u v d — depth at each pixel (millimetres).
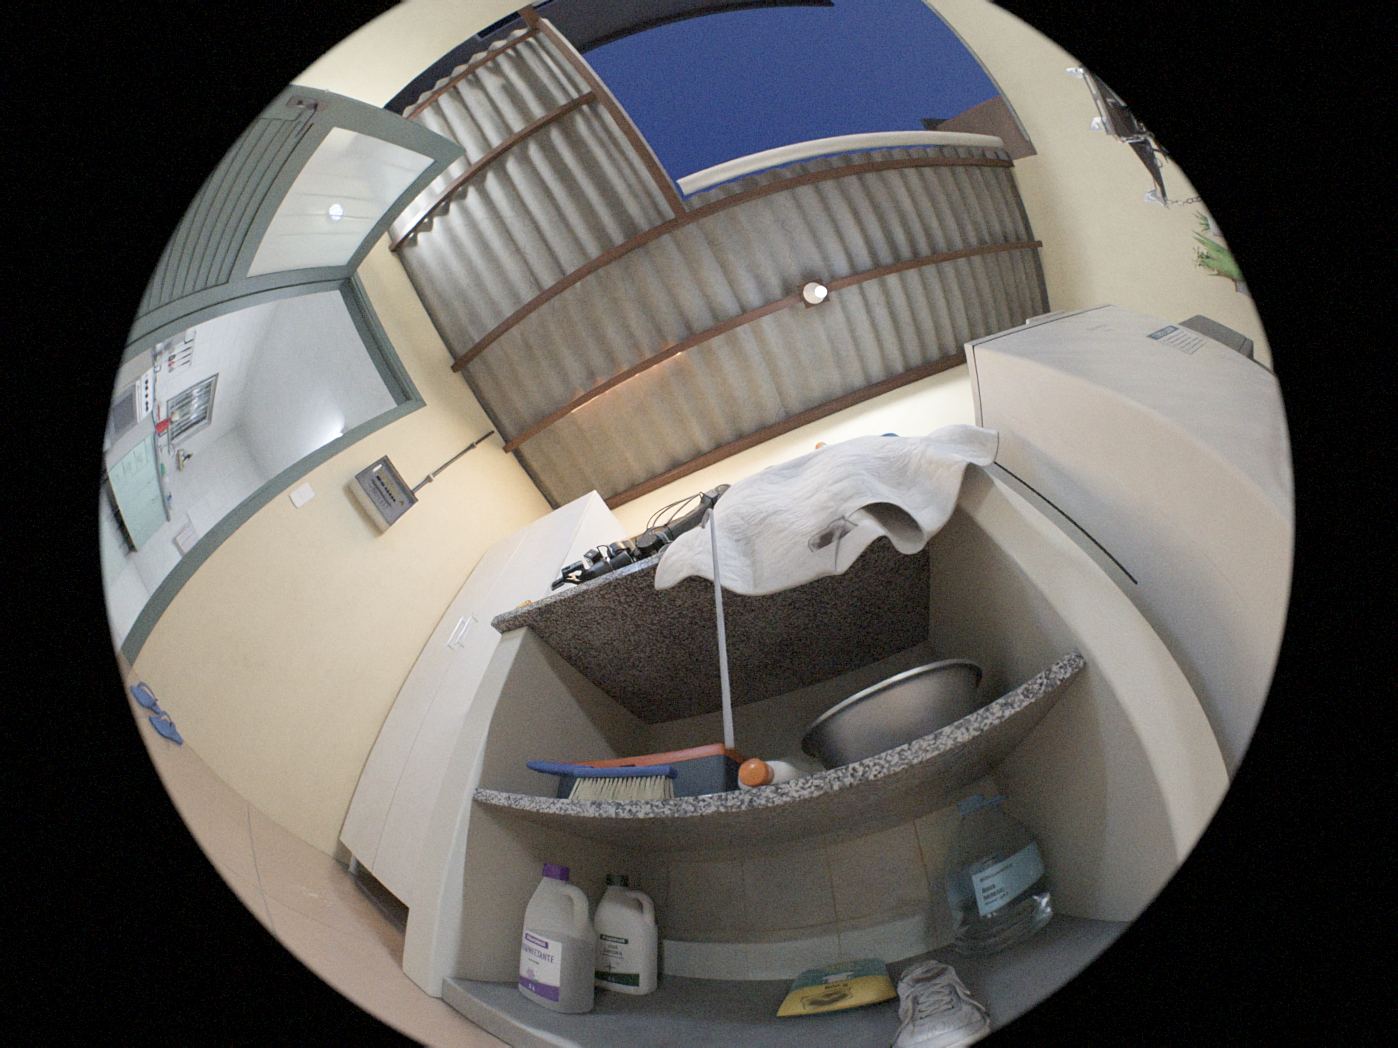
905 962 171
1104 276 860
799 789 271
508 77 780
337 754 593
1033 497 426
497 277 1742
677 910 470
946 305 1830
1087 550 306
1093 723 161
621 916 352
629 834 409
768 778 310
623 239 1686
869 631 759
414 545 1380
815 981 163
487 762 456
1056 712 238
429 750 639
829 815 351
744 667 814
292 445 2167
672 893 515
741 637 749
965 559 467
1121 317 258
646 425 2402
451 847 287
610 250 1660
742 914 425
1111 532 247
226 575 405
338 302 1542
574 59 719
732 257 1768
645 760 527
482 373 2123
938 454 439
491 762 464
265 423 1945
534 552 1398
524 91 902
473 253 1631
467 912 212
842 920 337
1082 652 196
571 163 1355
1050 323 375
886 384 2102
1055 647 248
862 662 831
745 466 2182
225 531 426
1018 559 317
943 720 344
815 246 1706
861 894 374
